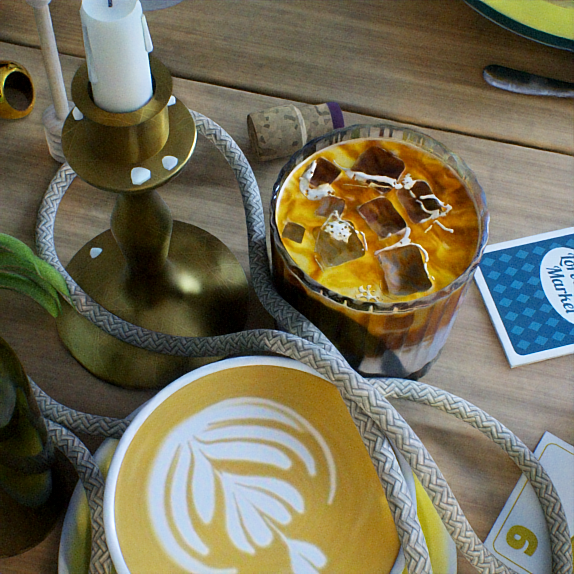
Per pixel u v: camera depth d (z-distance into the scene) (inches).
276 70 23.07
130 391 19.13
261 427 15.68
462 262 17.03
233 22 23.73
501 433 18.57
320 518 15.02
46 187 21.29
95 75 14.34
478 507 18.29
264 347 16.46
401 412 19.13
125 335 18.64
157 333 18.47
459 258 17.07
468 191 17.70
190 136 15.90
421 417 19.09
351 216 17.40
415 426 19.00
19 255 19.10
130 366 18.99
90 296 19.45
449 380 19.48
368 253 17.05
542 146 22.39
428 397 18.53
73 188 21.31
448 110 22.69
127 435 15.47
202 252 20.08
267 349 16.44
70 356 19.43
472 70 23.28
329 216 17.31
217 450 15.47
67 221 20.91
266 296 17.67
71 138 15.77
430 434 18.93
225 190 21.42
